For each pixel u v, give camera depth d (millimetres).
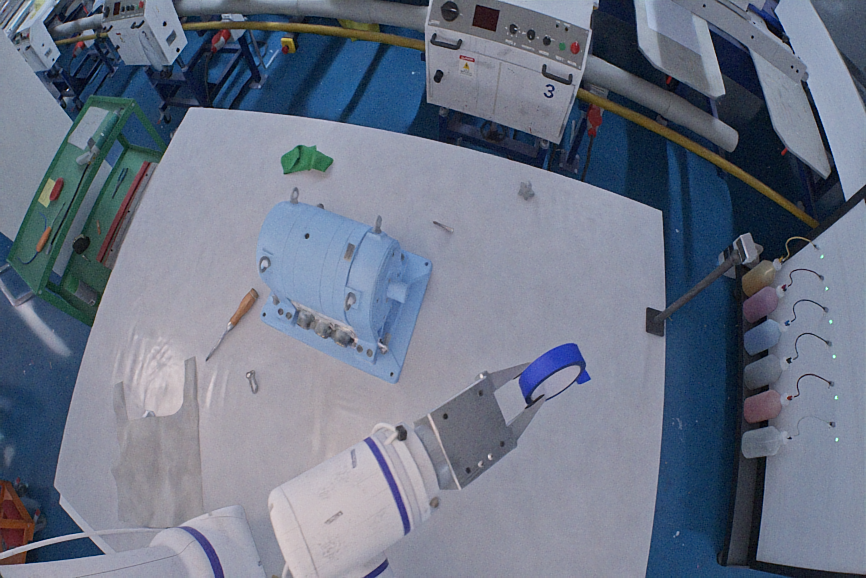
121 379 813
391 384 850
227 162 1053
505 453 404
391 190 1019
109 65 2395
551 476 790
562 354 447
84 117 1110
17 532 995
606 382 861
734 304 1823
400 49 2374
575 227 998
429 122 2144
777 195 1316
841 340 964
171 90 2101
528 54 1127
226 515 523
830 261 1086
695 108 1310
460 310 912
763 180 2168
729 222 2012
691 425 1602
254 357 857
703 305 1815
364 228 726
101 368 817
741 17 834
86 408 773
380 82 2257
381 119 2148
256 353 861
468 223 990
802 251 1290
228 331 876
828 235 1111
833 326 1023
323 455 792
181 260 938
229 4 1532
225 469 764
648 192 2043
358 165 1046
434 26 1150
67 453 720
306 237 696
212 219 983
